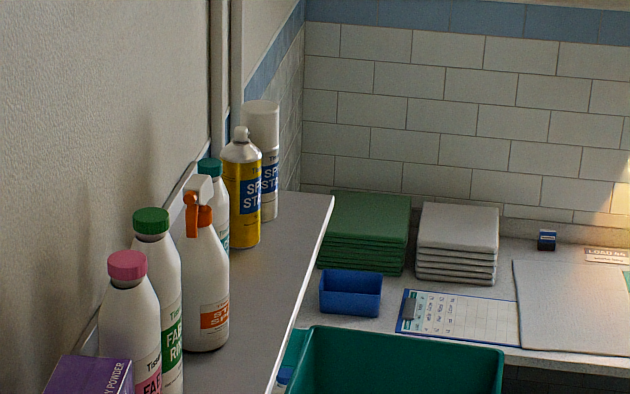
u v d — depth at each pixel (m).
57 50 1.417
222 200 1.698
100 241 1.658
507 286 3.228
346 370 2.177
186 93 2.061
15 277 1.356
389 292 3.177
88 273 1.619
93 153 1.590
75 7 1.464
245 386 1.582
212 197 1.684
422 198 3.501
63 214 1.495
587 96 3.291
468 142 3.404
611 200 3.411
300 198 2.108
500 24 3.245
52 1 1.385
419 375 2.152
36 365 1.453
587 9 3.190
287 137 3.217
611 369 2.895
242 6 2.331
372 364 2.163
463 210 3.370
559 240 3.471
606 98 3.285
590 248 3.437
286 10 3.000
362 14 3.295
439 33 3.283
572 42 3.236
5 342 1.345
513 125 3.361
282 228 2.001
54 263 1.480
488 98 3.340
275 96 2.963
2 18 1.247
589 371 2.907
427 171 3.462
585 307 3.133
